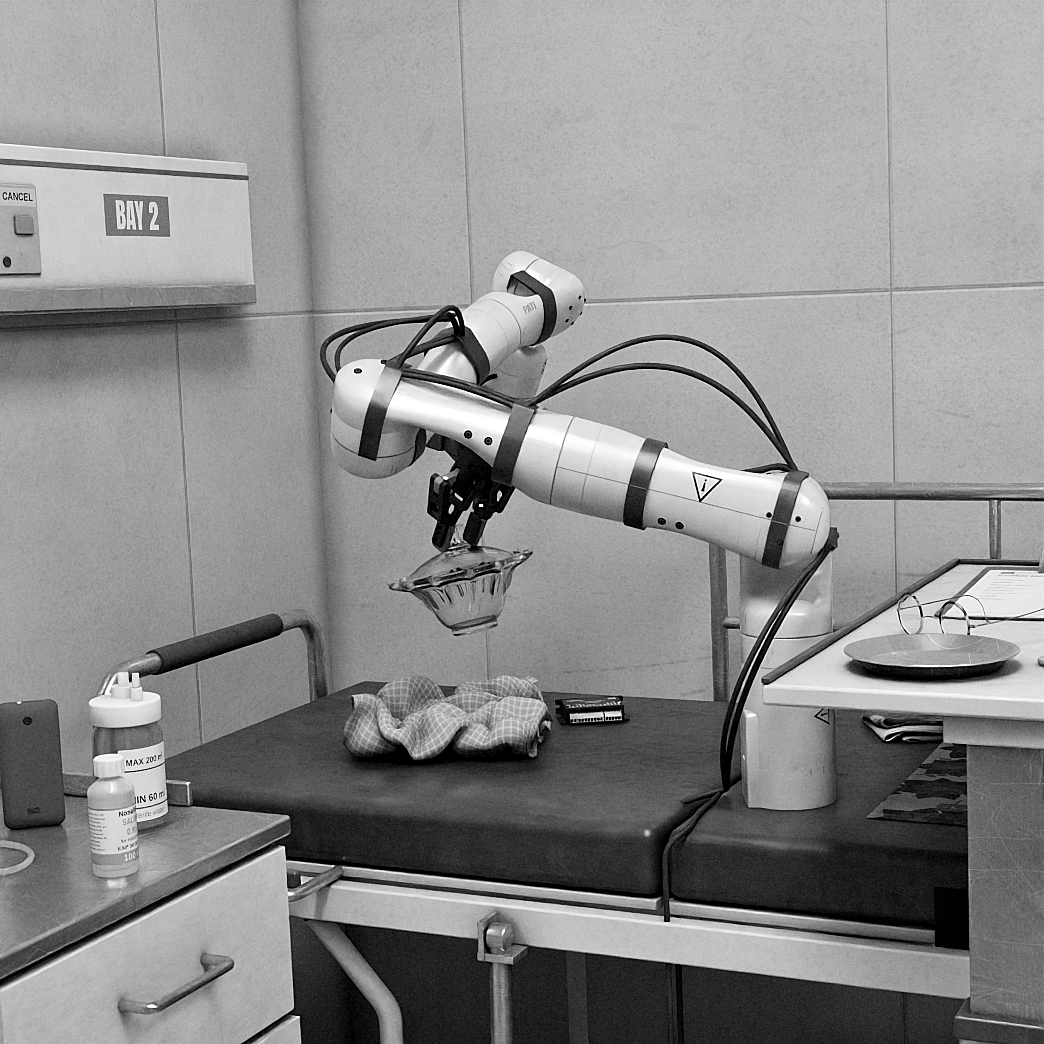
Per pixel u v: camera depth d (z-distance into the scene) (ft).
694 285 8.341
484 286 8.781
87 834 5.970
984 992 5.191
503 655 8.979
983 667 5.233
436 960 9.352
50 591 7.482
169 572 8.182
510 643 8.955
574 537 8.743
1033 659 5.473
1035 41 7.597
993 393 7.841
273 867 6.003
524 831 6.217
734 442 8.352
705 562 8.481
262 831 5.957
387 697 7.273
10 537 7.267
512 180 8.654
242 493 8.672
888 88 7.871
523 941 6.189
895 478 8.062
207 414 8.416
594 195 8.491
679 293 8.376
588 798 6.409
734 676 8.489
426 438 6.367
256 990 5.927
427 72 8.770
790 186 8.101
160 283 7.845
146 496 8.028
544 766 6.868
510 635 8.950
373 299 9.042
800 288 8.137
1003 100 7.678
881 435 8.065
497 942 6.101
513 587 8.911
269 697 8.898
